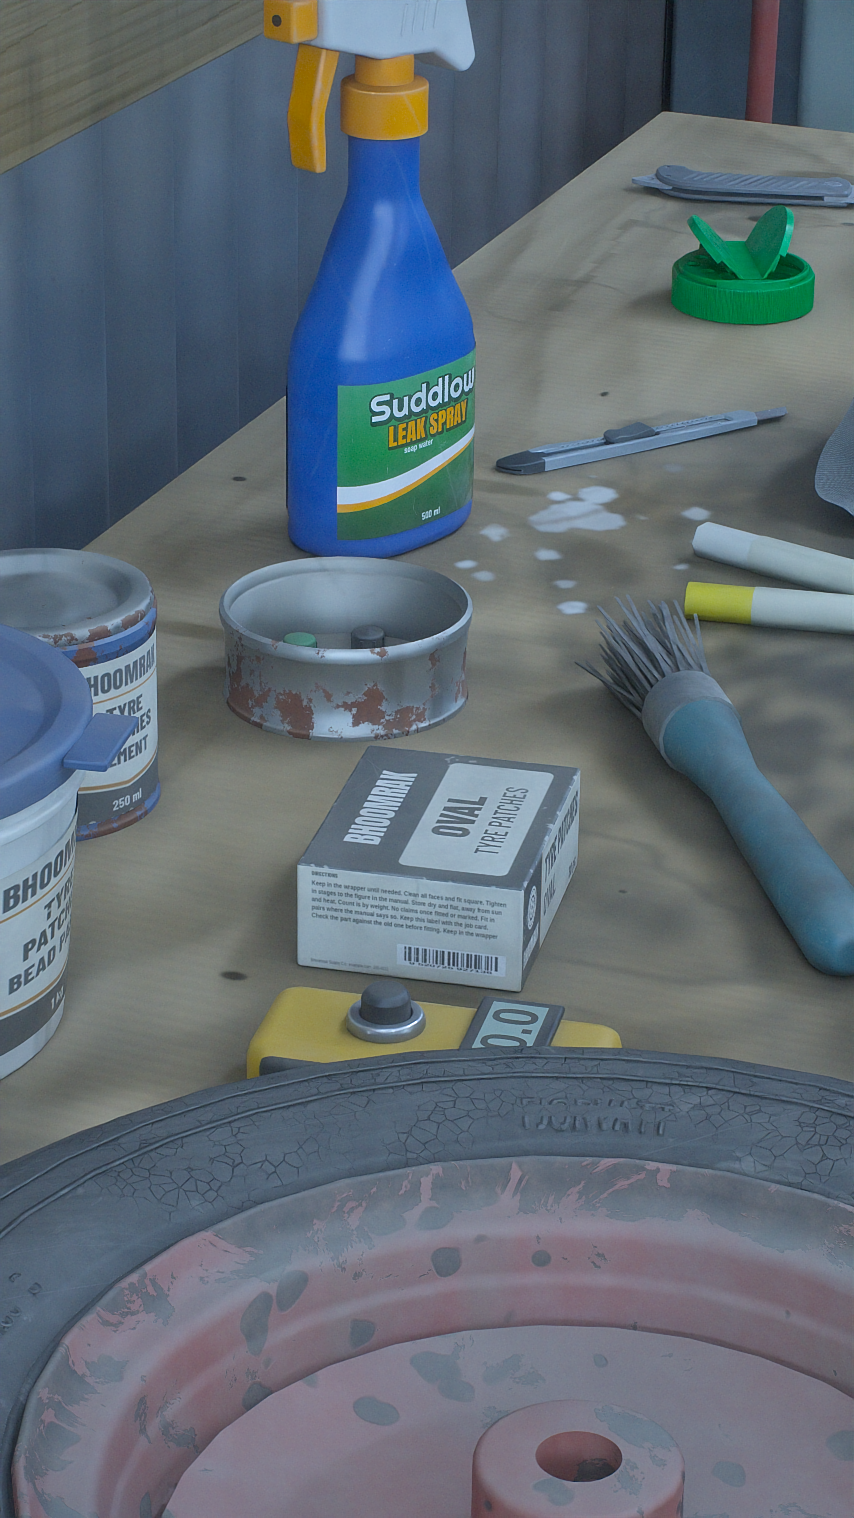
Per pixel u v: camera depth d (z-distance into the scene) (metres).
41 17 1.360
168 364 1.806
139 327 1.786
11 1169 0.860
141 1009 1.117
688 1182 0.869
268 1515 0.807
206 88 1.811
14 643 1.112
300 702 1.292
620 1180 0.872
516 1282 0.865
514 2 2.217
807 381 1.650
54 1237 0.830
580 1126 0.882
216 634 1.379
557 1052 0.910
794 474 1.541
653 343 1.695
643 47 2.446
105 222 1.751
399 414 1.424
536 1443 0.774
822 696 1.335
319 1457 0.826
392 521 1.440
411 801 1.168
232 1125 0.874
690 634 1.314
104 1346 0.810
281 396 1.956
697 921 1.175
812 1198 0.859
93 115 1.413
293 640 1.337
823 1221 0.857
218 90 1.816
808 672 1.354
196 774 1.268
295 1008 1.069
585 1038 1.055
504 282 1.775
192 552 1.453
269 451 1.558
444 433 1.446
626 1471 0.766
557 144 2.328
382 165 1.400
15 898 1.051
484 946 1.125
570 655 1.366
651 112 2.470
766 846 1.178
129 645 1.206
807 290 1.731
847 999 1.129
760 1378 0.847
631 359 1.674
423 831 1.149
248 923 1.169
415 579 1.353
